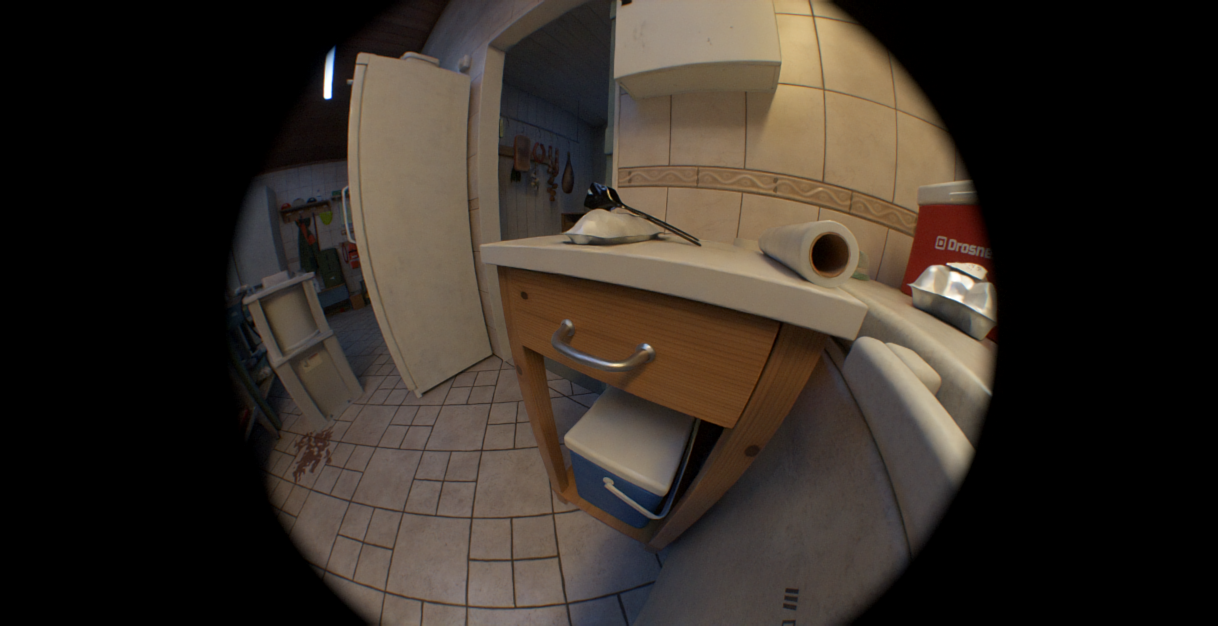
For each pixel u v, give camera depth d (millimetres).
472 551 420
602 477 431
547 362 1452
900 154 177
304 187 1102
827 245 131
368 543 286
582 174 2450
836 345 157
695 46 252
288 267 1203
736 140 403
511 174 1584
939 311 83
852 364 73
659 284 163
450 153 807
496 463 755
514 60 920
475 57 632
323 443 516
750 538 152
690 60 275
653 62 311
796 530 96
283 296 414
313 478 347
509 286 296
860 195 287
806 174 348
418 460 670
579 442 433
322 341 669
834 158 291
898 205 232
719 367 172
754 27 170
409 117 547
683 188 525
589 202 335
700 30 224
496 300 1263
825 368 160
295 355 475
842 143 262
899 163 189
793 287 113
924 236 149
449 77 582
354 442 613
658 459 397
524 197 1868
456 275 1081
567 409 1085
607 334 223
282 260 1036
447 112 684
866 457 70
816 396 163
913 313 86
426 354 1005
